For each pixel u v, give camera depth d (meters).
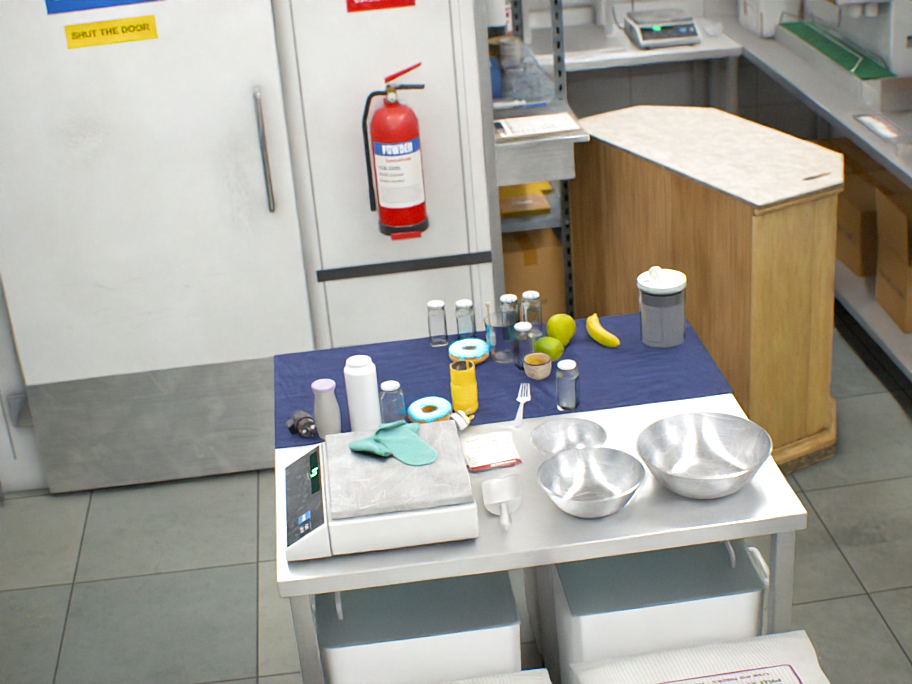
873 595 3.808
